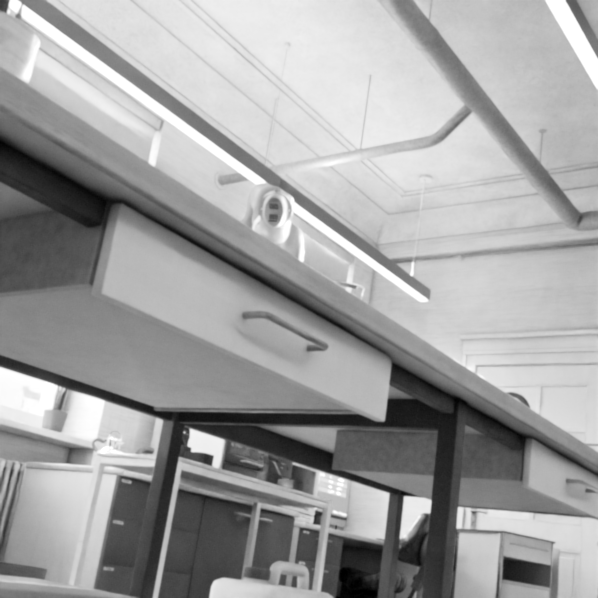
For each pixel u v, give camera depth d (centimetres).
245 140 586.4
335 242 673.7
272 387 135.3
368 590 560.3
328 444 249.5
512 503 238.1
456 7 448.6
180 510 419.3
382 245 723.2
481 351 636.3
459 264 674.4
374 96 540.4
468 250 667.3
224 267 109.9
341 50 498.9
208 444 464.8
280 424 190.3
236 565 450.8
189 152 541.8
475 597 511.1
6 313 114.2
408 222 706.8
